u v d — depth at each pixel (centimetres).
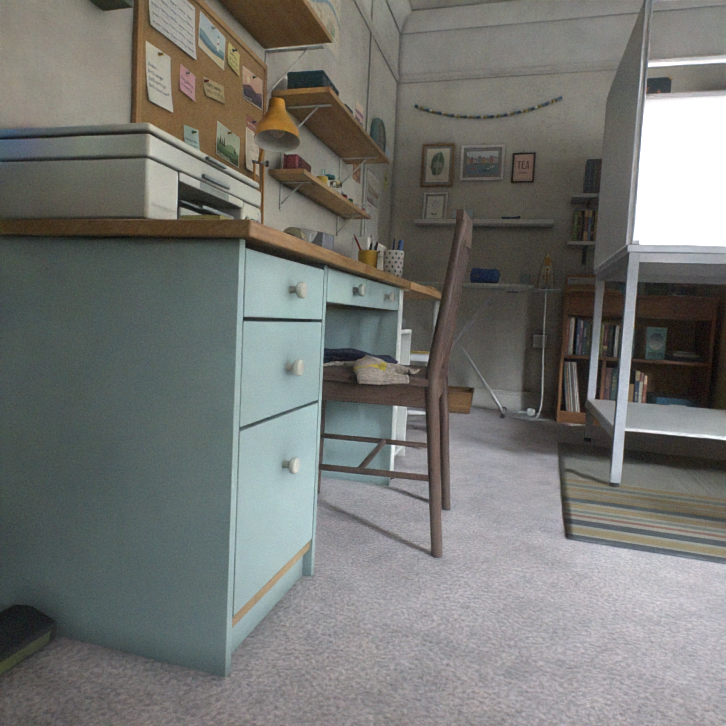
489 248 391.5
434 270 402.8
